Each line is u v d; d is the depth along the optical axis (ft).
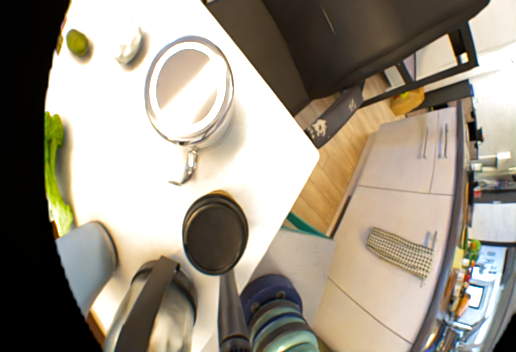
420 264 1.553
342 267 2.688
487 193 5.265
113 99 0.451
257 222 0.772
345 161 4.353
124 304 0.210
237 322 0.351
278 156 0.857
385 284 1.903
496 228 1.858
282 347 0.604
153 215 0.532
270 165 0.831
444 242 1.551
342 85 1.456
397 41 1.042
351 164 4.464
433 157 2.464
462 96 4.009
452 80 4.573
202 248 0.360
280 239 1.191
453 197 1.766
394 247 1.981
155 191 0.549
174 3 0.610
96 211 0.358
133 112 0.512
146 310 0.202
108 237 0.364
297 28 1.522
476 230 2.424
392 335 1.328
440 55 3.481
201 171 0.664
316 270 1.327
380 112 5.459
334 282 2.592
